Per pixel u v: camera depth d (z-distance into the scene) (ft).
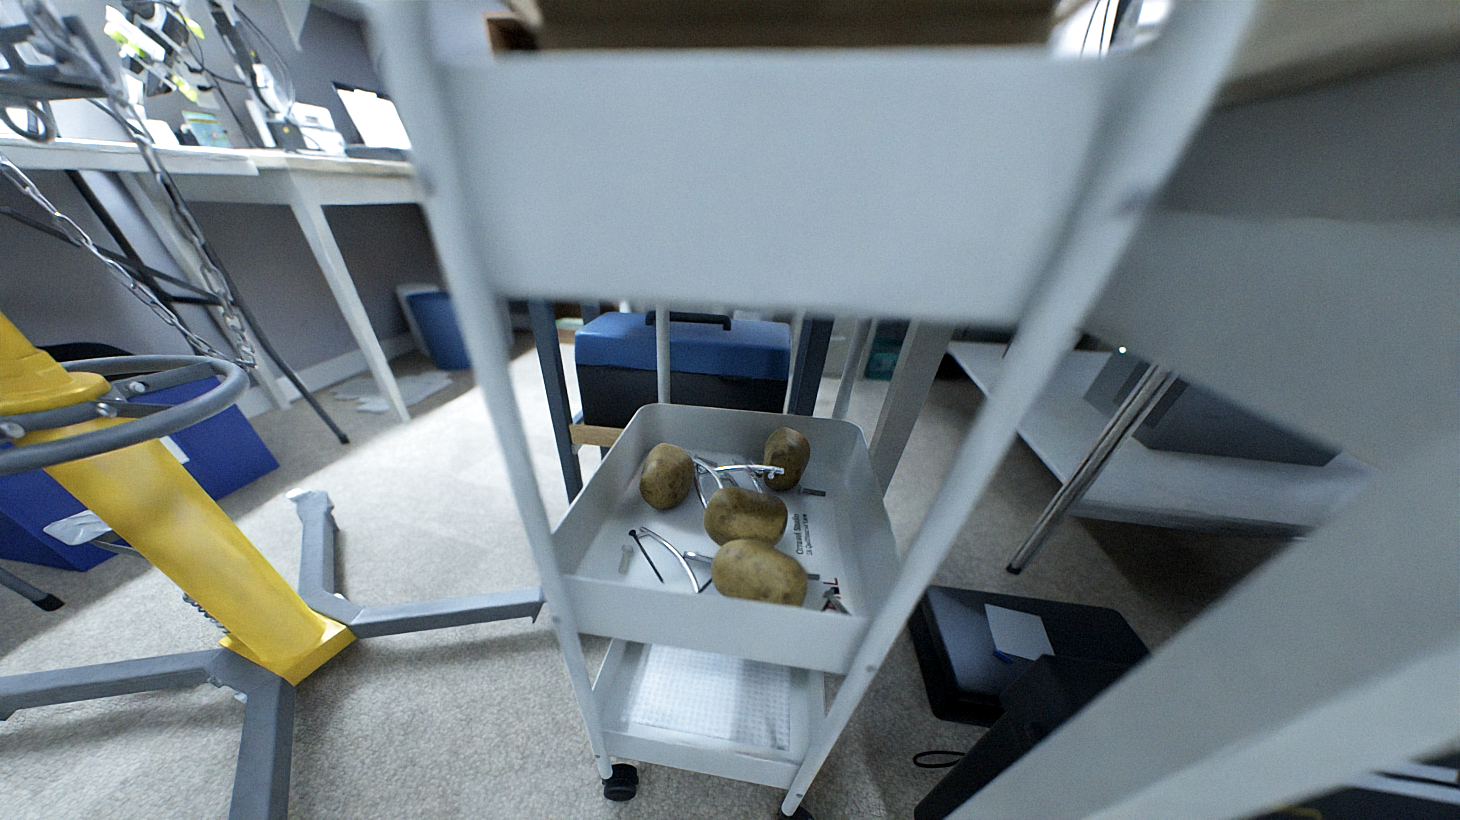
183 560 1.861
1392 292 0.488
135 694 2.508
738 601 1.113
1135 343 0.821
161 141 4.110
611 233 0.627
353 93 5.246
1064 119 0.480
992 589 3.341
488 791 2.150
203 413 1.519
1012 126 0.491
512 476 0.887
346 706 2.480
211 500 1.924
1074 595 3.311
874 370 6.941
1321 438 0.532
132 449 1.622
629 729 2.065
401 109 0.529
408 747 2.309
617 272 0.659
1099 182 0.486
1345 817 0.995
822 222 0.577
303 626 2.367
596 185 0.593
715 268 0.633
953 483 0.742
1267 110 0.646
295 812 2.060
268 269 5.422
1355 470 3.356
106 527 2.256
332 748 2.296
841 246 0.590
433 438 5.097
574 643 1.298
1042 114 0.481
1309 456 3.353
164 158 3.074
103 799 2.085
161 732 2.341
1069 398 4.435
